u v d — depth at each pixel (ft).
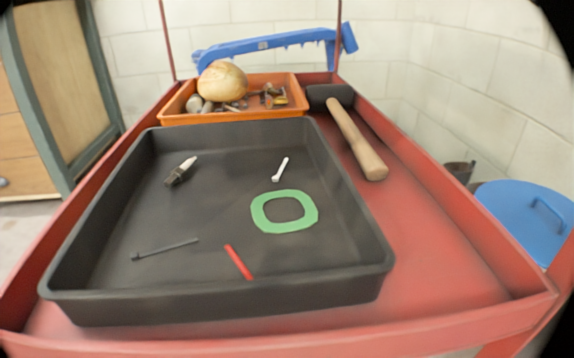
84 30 3.744
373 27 4.220
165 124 1.563
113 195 0.989
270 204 1.082
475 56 2.983
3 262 2.746
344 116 1.595
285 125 1.449
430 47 3.856
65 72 3.398
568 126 1.909
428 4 3.736
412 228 0.953
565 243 0.540
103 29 3.960
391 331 0.528
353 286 0.656
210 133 1.432
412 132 4.632
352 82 4.702
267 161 1.371
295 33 3.179
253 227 0.975
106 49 4.129
